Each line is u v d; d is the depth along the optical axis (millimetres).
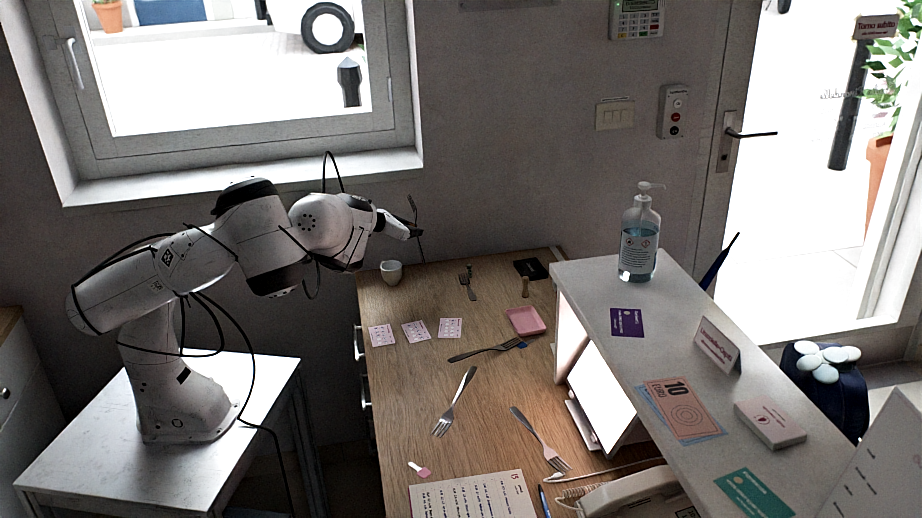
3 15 1556
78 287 1245
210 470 1353
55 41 1719
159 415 1413
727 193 2152
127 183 1870
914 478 666
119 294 1235
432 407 1448
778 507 826
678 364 1076
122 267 1241
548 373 1533
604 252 2166
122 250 1339
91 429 1468
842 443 915
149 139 1888
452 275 1927
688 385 1029
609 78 1893
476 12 1739
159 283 1201
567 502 1215
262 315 2032
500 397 1468
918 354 2682
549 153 1966
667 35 1867
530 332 1652
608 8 1800
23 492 1347
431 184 1939
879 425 721
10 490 1632
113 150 1883
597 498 1151
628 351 1111
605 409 1317
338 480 2276
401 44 1906
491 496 1218
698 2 1840
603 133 1969
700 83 1954
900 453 688
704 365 1072
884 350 2645
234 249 1186
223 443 1418
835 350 2022
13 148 1672
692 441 929
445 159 1912
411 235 1778
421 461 1314
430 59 1772
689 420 963
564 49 1829
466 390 1492
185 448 1409
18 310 1776
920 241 2430
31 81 1665
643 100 1945
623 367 1075
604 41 1841
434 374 1545
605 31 1828
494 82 1835
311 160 1970
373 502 2190
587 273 1332
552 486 1248
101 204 1763
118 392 1575
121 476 1346
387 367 1573
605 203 2081
